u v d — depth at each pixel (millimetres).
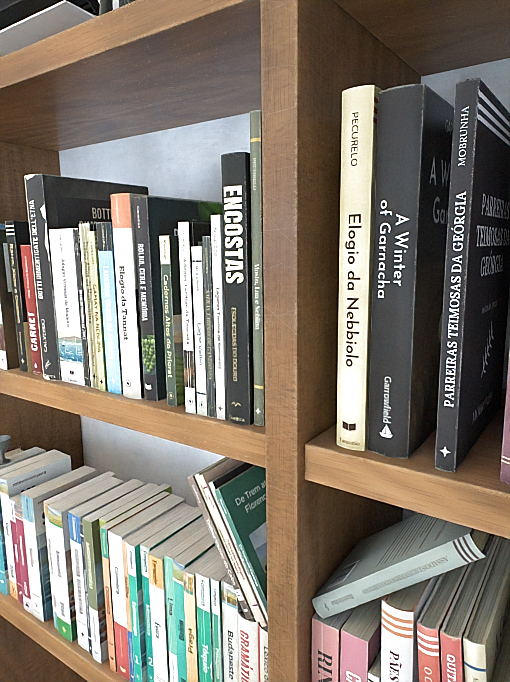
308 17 400
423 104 375
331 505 522
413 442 433
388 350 414
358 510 585
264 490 599
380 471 419
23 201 1003
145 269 567
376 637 488
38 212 658
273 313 442
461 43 524
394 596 460
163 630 645
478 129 359
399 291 402
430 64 582
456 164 361
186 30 481
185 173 870
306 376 452
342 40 450
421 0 431
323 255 458
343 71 457
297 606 479
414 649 448
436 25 480
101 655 734
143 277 570
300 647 491
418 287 406
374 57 508
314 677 510
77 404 657
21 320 733
